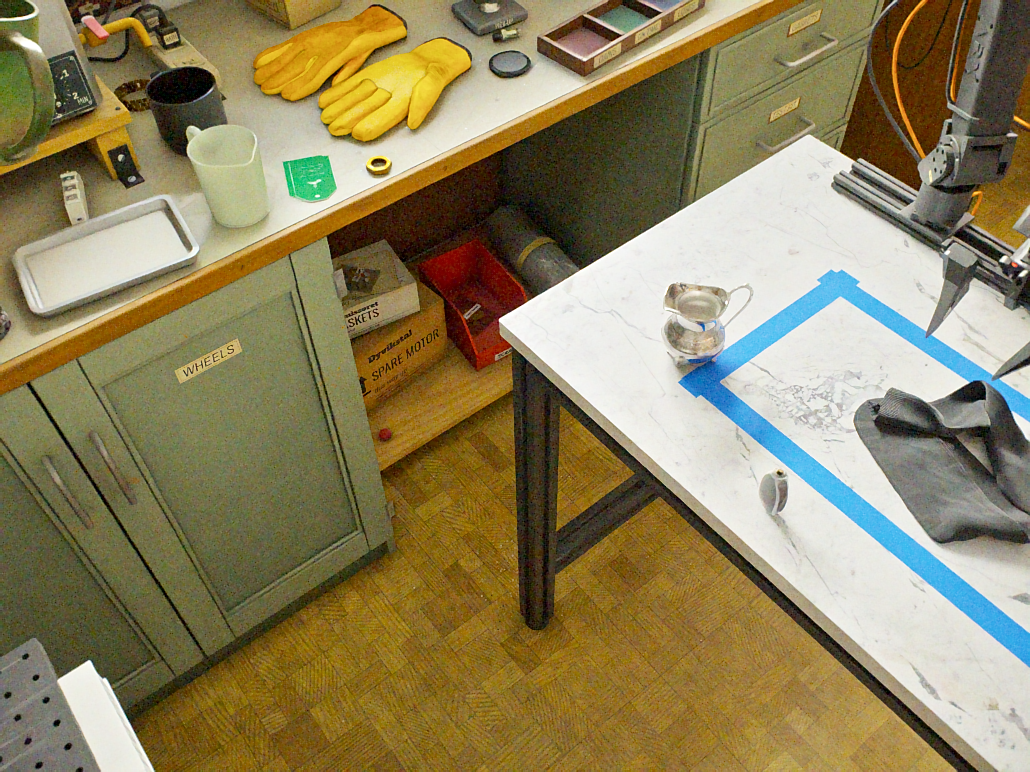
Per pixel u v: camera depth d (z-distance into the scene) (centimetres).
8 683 83.8
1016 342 112.9
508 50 142.9
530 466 135.6
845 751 162.6
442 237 223.1
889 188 128.6
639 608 180.0
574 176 198.4
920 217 122.1
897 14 212.1
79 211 118.4
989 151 111.4
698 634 176.5
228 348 125.2
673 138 166.8
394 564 186.7
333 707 168.8
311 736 165.6
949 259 95.0
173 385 123.1
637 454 105.3
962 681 86.8
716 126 163.4
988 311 116.1
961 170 111.9
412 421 190.3
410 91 132.1
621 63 140.2
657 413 106.9
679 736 164.6
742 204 129.5
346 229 202.1
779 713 166.9
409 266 218.9
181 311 115.1
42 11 106.9
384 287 178.8
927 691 86.2
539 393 122.5
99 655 148.0
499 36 143.2
